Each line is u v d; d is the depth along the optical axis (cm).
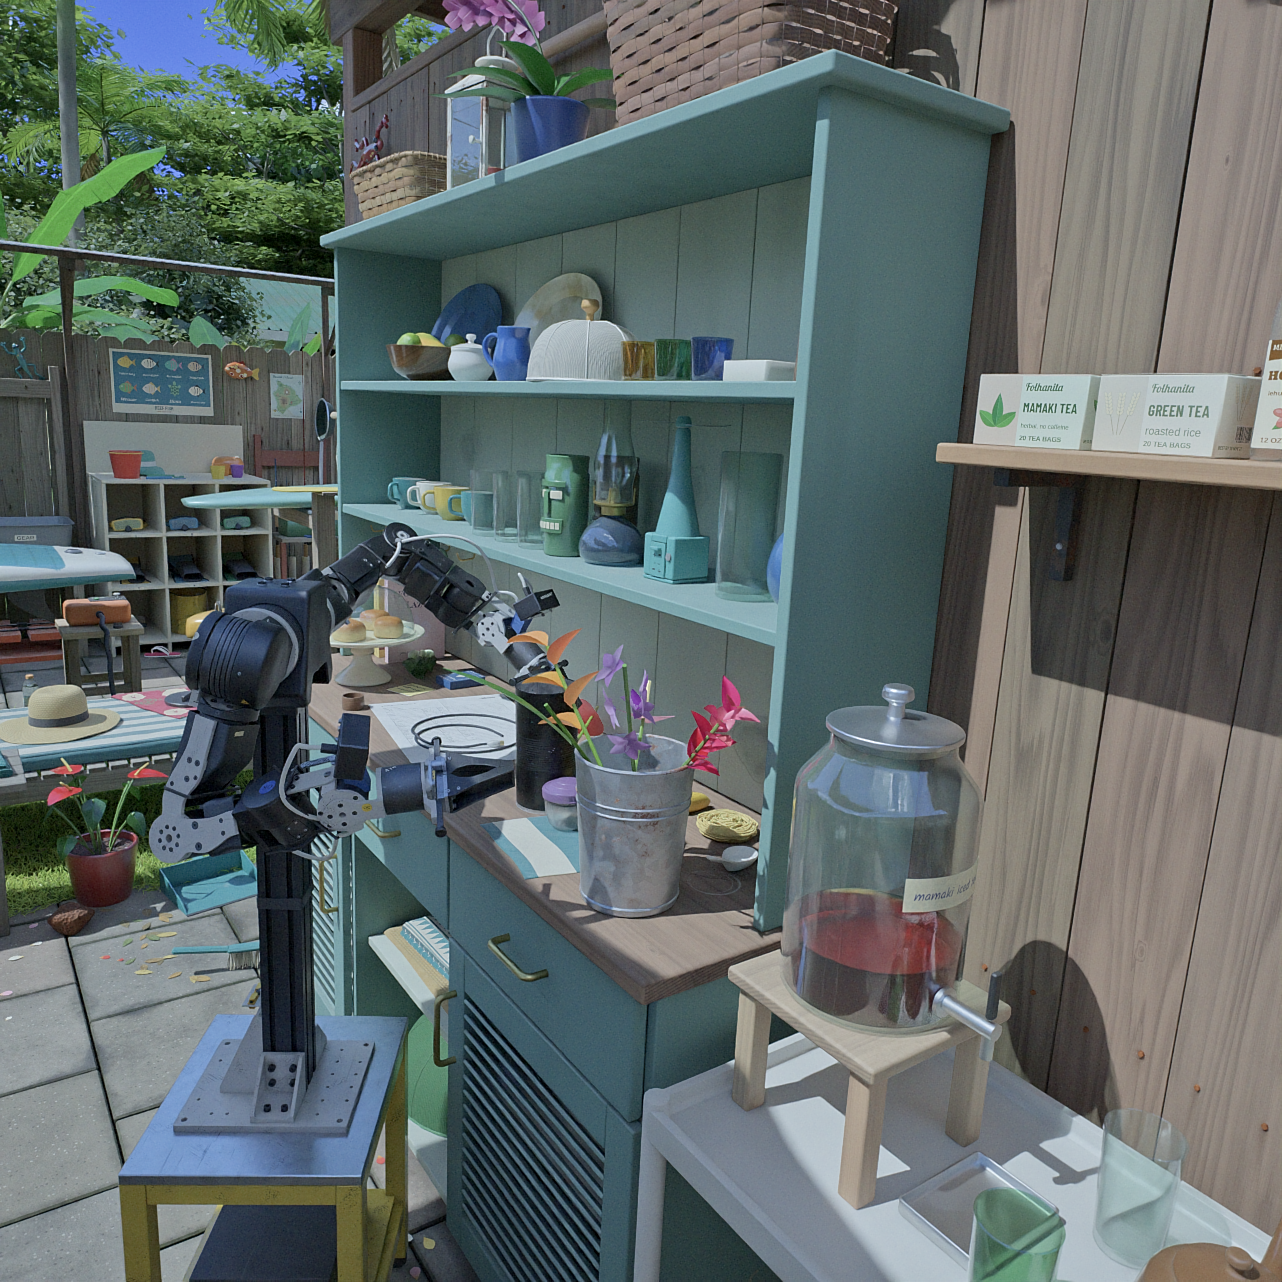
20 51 3104.9
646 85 134.5
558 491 169.8
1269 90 96.0
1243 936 104.3
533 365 162.1
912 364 120.1
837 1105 117.0
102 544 567.1
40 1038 234.1
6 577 373.1
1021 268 118.8
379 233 210.4
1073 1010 121.4
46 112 3284.5
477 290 228.2
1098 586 114.3
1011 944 127.9
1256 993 103.7
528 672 165.9
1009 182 119.2
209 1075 151.1
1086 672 116.4
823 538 117.5
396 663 247.2
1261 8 96.0
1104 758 115.5
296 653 127.2
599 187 157.6
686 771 125.1
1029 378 105.7
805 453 113.2
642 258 177.7
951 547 130.3
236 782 395.7
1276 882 101.2
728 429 162.3
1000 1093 120.6
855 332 113.8
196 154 3536.1
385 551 163.1
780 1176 105.5
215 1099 146.0
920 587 129.2
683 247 168.0
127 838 306.1
